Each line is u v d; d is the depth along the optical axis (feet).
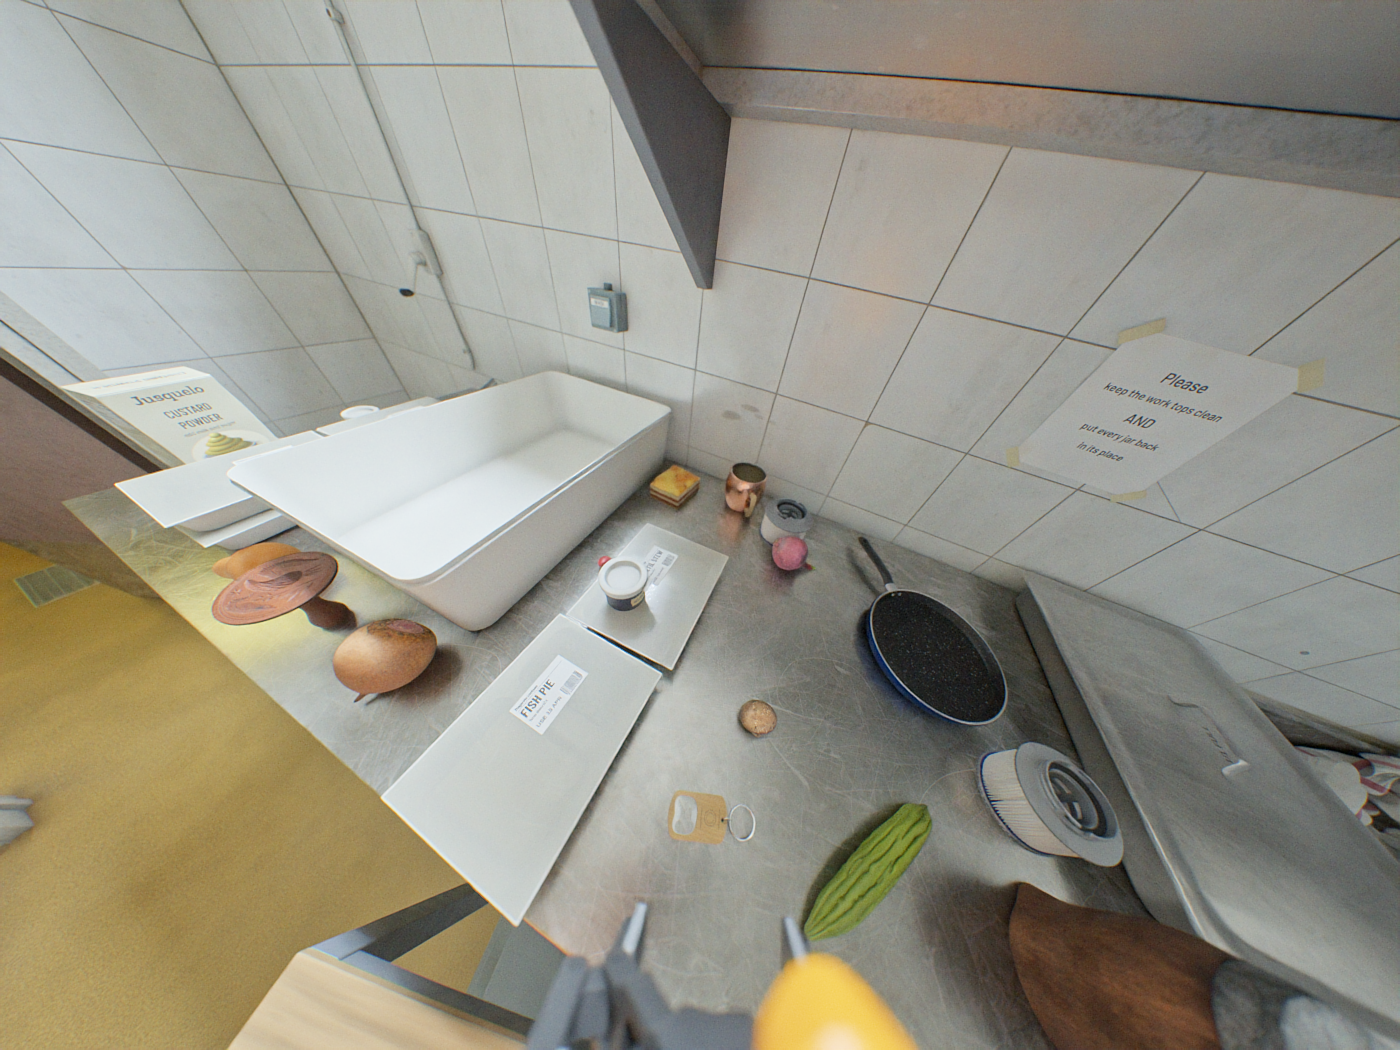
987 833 1.087
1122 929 0.714
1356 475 1.188
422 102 1.753
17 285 1.837
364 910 2.548
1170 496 1.488
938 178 1.186
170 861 2.551
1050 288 1.242
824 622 1.683
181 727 3.191
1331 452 1.181
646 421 2.451
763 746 1.202
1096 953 0.711
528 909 0.817
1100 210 1.073
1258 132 0.802
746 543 2.057
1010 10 0.692
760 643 1.535
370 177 2.208
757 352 1.905
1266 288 1.023
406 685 1.163
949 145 1.124
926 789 1.166
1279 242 0.961
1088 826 0.969
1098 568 1.844
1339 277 0.952
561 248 1.981
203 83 2.106
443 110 1.737
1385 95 0.669
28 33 1.630
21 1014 1.975
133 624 3.819
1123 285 1.156
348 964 0.950
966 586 2.067
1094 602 1.839
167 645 3.716
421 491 1.900
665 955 0.795
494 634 1.364
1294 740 1.860
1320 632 1.559
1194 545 1.567
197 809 2.794
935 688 1.460
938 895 0.952
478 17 1.420
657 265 1.817
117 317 2.152
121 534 1.419
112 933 2.256
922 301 1.440
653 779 1.075
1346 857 1.003
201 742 3.134
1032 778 1.058
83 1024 1.989
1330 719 1.802
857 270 1.467
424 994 0.946
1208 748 1.235
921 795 1.149
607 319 1.996
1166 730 1.270
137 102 1.943
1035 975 0.804
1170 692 1.420
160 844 2.607
